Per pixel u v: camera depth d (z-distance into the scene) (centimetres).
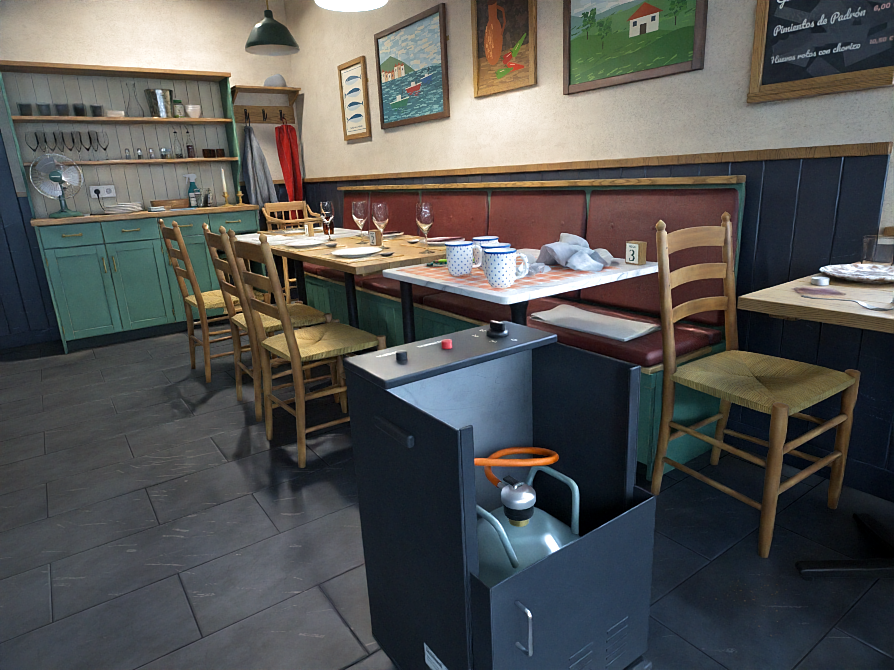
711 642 130.5
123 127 426.3
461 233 325.4
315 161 488.6
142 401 297.2
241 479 213.3
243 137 480.1
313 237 324.9
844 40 166.1
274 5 473.9
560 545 106.0
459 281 168.9
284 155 492.8
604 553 100.7
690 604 142.0
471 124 311.6
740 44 190.8
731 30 192.2
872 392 178.0
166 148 445.2
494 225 301.4
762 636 131.4
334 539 174.9
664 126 219.0
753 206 196.5
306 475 213.9
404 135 367.9
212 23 450.4
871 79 158.1
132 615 147.8
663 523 174.5
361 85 397.4
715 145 204.3
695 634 132.9
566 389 121.5
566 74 249.2
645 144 227.1
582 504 124.5
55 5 393.5
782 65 180.6
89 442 251.5
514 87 276.3
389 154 387.6
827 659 124.6
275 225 508.7
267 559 167.2
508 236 293.1
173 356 373.8
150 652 135.7
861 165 168.8
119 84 419.7
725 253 187.1
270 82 465.5
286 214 512.4
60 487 214.2
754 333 204.9
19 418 282.7
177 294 425.6
